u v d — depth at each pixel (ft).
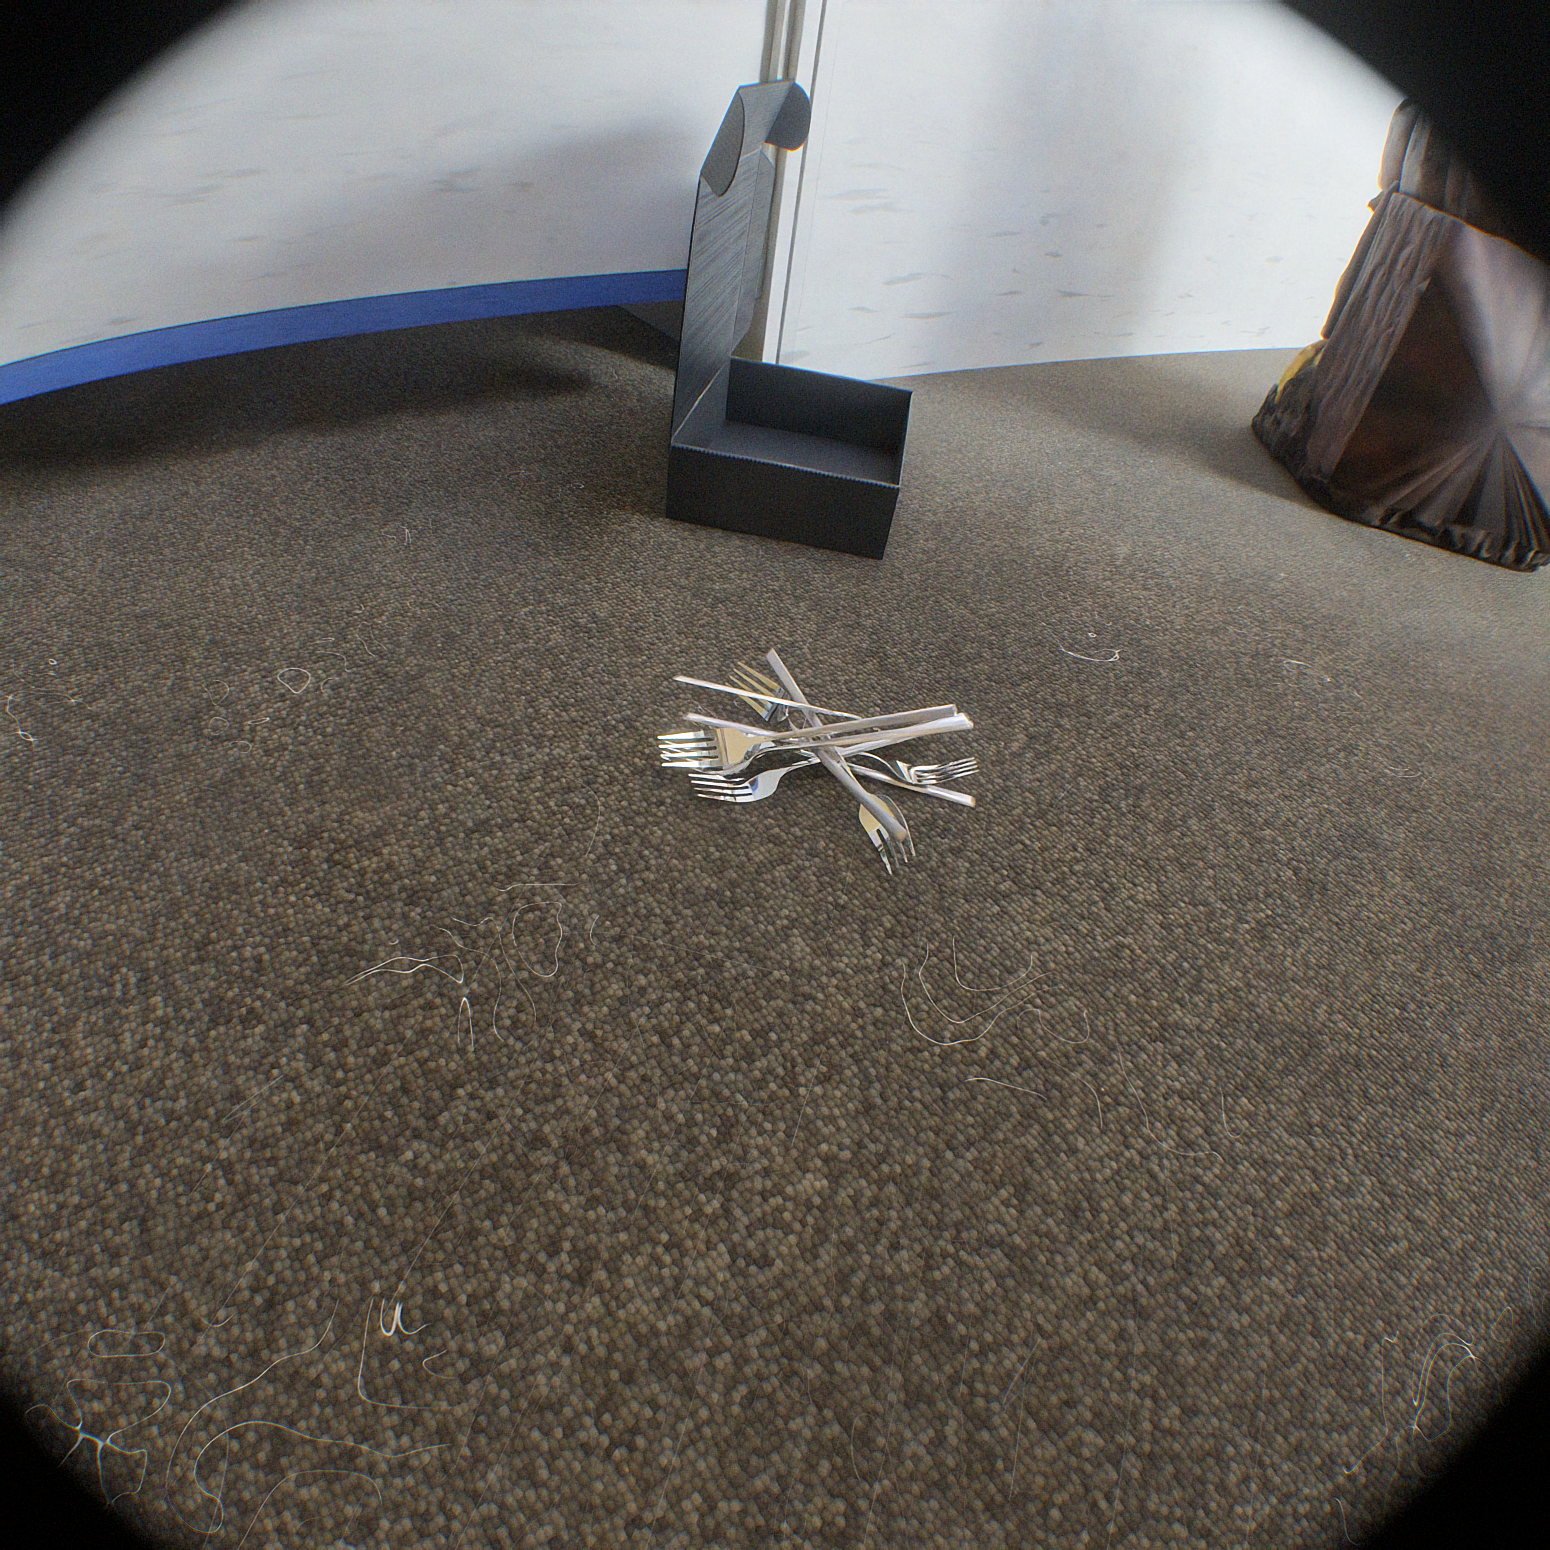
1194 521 2.747
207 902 1.302
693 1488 0.855
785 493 2.205
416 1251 0.994
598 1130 1.132
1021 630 2.125
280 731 1.586
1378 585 2.625
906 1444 0.906
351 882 1.365
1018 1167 1.158
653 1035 1.239
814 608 2.087
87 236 1.703
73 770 1.456
